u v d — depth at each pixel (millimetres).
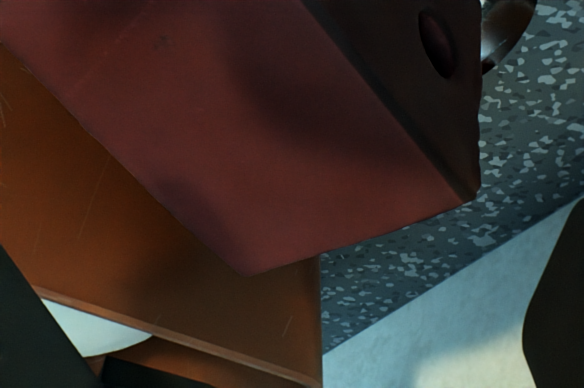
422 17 226
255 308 246
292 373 245
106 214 235
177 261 240
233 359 239
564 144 316
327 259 364
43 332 77
